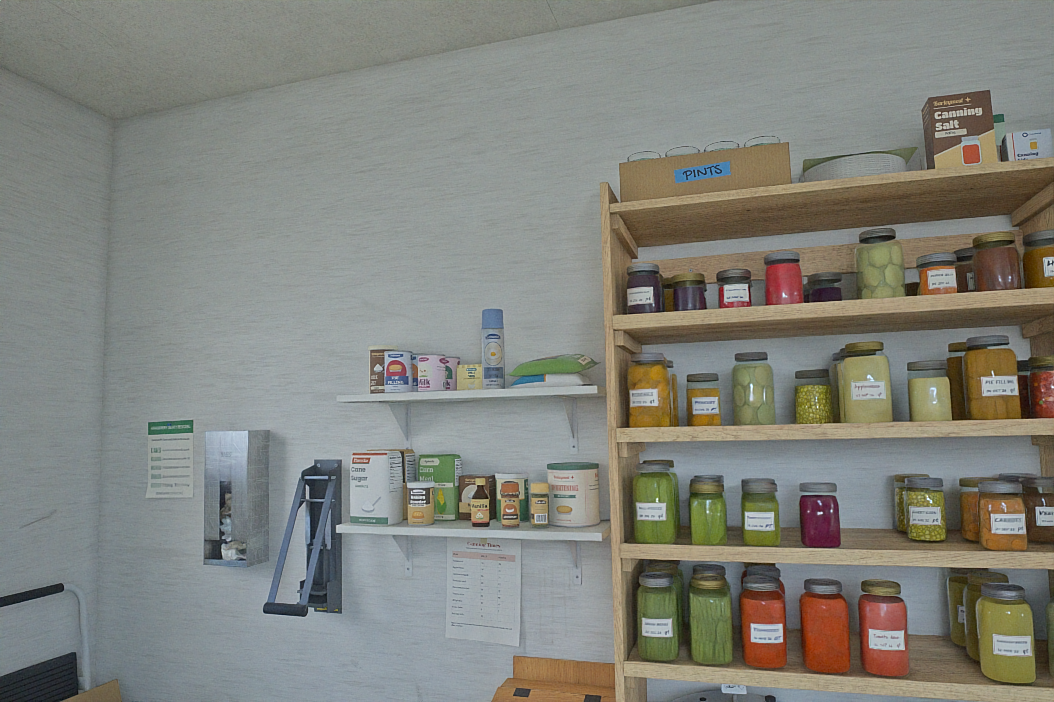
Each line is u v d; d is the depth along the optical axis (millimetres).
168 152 2328
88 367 2280
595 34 1901
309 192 2139
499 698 1686
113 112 2354
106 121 2387
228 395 2166
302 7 1795
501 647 1834
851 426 1306
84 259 2283
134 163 2371
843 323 1441
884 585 1321
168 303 2271
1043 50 1565
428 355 1772
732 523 1686
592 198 1863
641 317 1445
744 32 1778
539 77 1940
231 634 2090
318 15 1833
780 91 1738
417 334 1985
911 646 1458
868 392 1331
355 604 1973
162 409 2241
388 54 2042
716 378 1551
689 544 1448
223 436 2038
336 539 1976
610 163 1857
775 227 1636
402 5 1801
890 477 1590
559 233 1883
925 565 1248
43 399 2119
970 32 1615
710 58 1799
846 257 1636
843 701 1578
